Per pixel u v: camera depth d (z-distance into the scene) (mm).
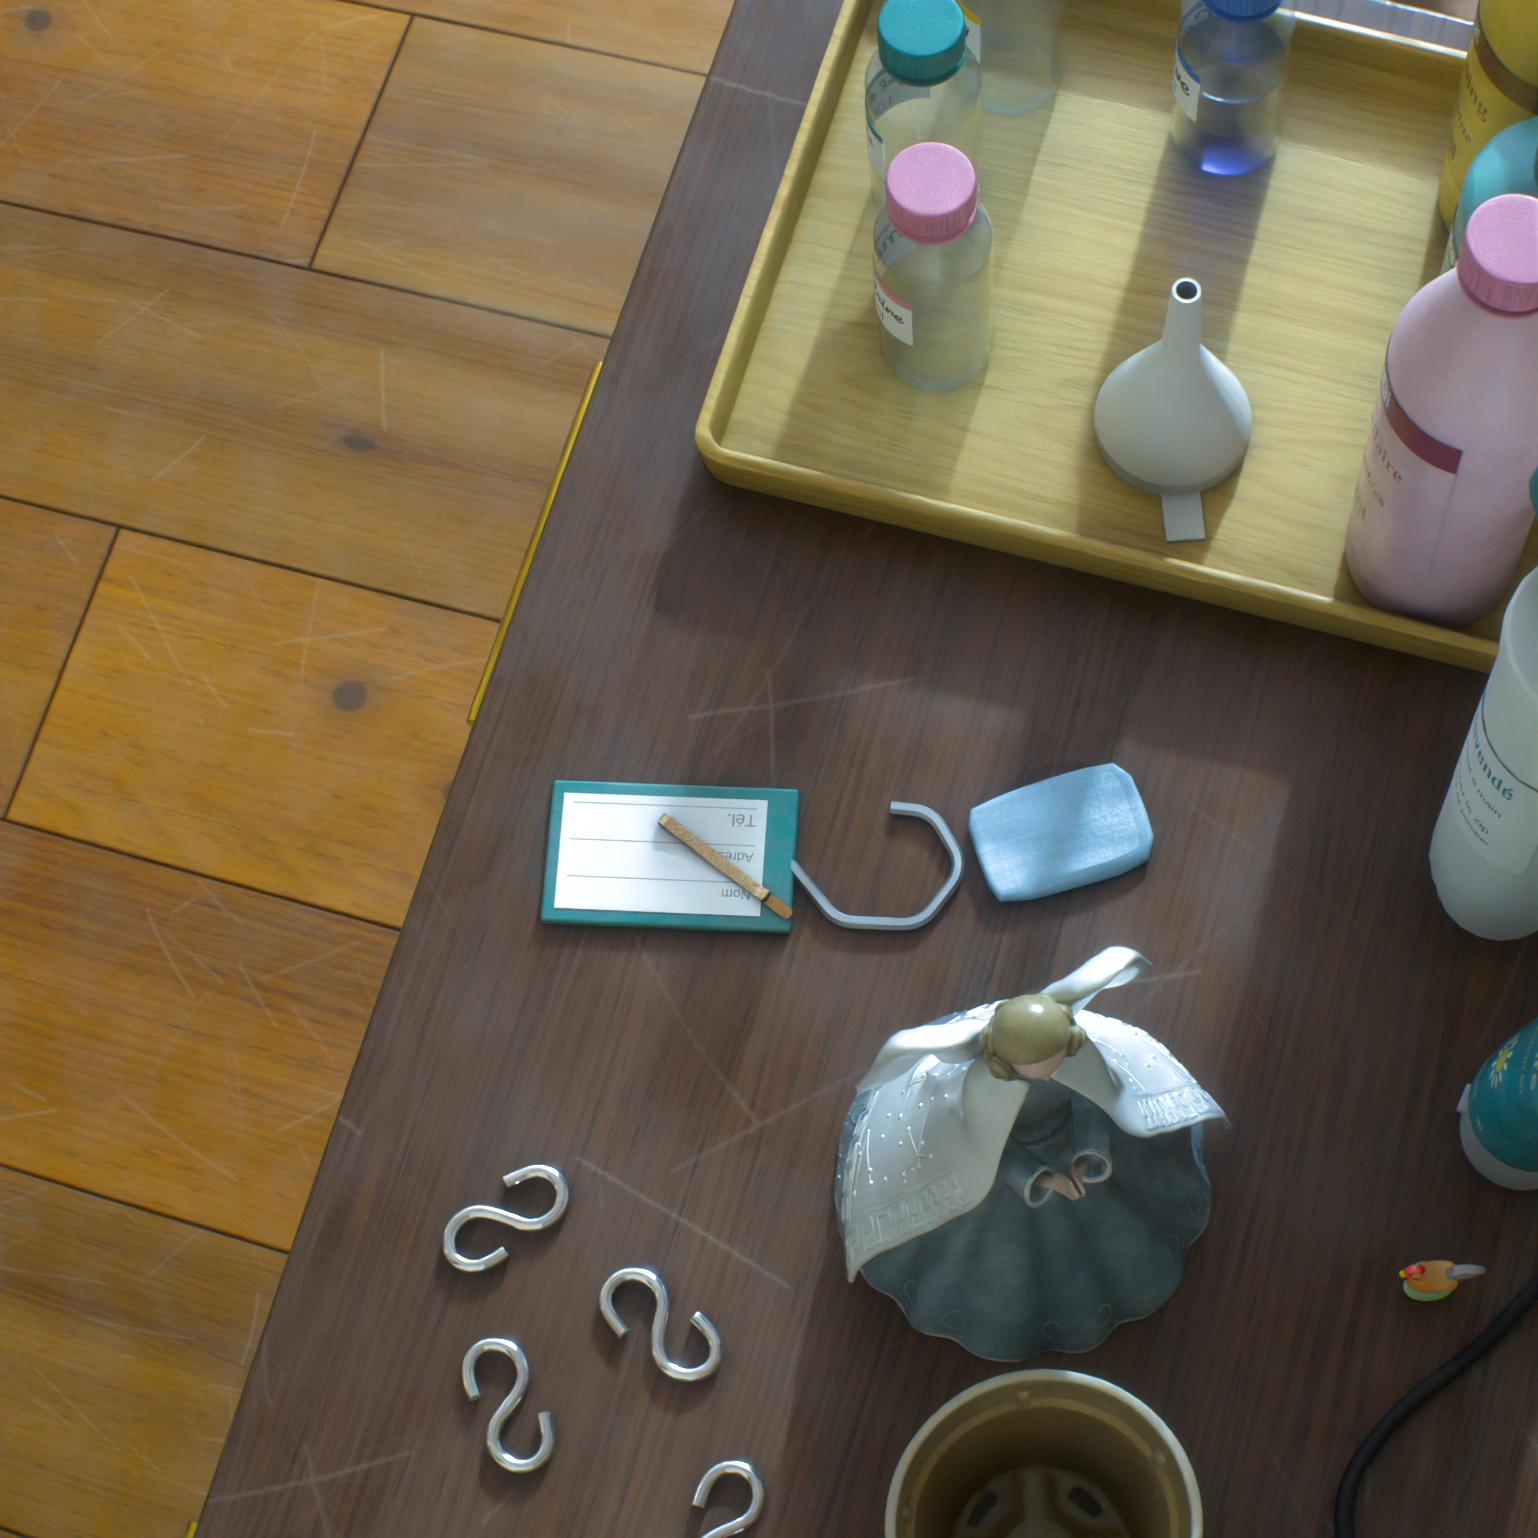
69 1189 1922
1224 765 1142
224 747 2015
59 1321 1894
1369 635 1143
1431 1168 1087
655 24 2181
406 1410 1080
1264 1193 1088
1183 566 1142
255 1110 1932
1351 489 1171
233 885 1987
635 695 1164
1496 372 987
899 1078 1068
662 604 1176
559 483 1197
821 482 1162
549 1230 1098
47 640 2048
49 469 2091
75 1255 1907
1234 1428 1061
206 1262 1902
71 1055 1951
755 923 1128
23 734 2026
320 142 2164
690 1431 1072
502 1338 1082
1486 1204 1082
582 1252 1095
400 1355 1086
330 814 1995
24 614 2055
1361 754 1140
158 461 2087
